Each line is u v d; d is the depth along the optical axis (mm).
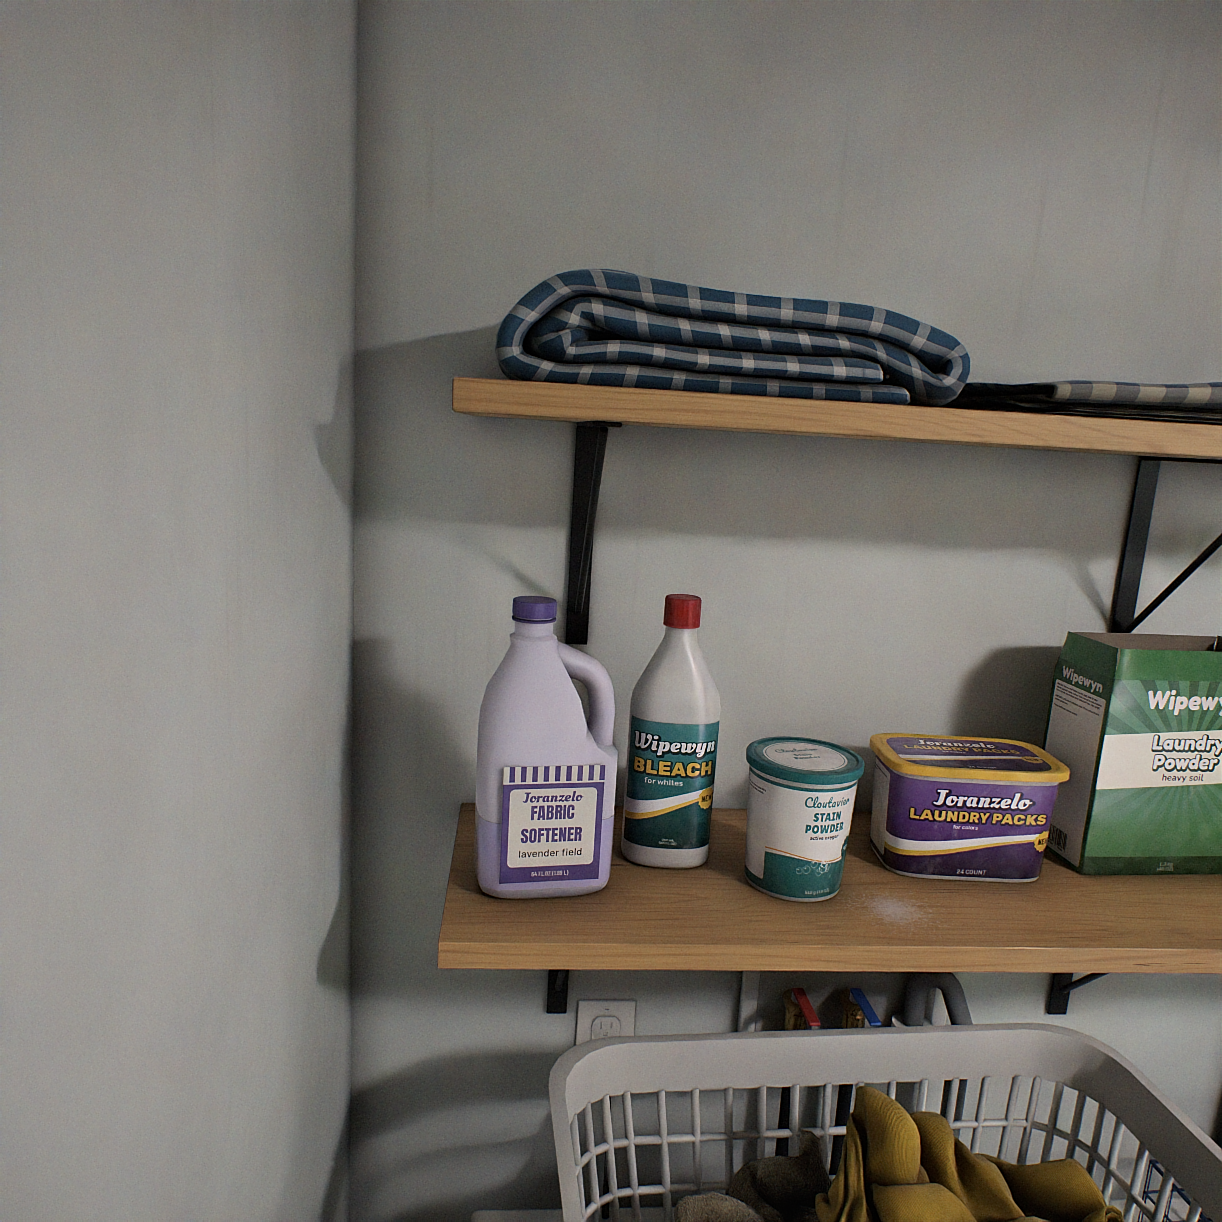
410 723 1046
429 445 988
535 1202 1183
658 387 734
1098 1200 788
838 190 971
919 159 972
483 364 977
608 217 958
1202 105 984
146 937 462
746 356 737
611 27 923
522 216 951
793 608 1056
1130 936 853
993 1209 806
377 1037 1119
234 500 576
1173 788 964
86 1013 399
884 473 1034
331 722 916
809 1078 975
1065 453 1047
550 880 849
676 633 903
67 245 355
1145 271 1014
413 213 942
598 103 936
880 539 1049
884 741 992
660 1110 953
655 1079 951
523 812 830
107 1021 420
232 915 608
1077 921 875
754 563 1042
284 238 668
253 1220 693
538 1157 1170
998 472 1045
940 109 964
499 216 949
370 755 1050
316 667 836
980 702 1098
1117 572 1079
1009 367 1022
